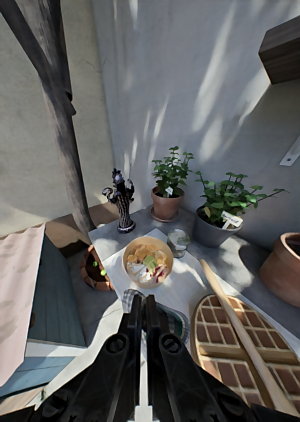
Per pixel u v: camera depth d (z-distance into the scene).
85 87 0.748
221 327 0.202
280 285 0.256
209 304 0.230
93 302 0.915
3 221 0.791
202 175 0.483
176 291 0.280
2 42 0.512
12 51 0.536
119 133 0.862
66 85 0.347
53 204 0.943
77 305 0.898
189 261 0.349
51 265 0.731
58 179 0.886
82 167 0.956
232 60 0.304
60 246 1.148
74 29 0.618
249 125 0.324
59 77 0.323
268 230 0.377
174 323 0.114
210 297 0.241
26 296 0.393
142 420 0.532
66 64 0.348
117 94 0.716
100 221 1.332
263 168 0.333
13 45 0.531
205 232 0.360
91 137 0.899
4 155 0.662
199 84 0.378
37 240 0.697
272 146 0.305
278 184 0.322
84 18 0.623
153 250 0.349
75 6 0.588
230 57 0.305
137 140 0.729
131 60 0.547
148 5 0.408
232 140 0.365
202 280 0.302
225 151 0.390
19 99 0.608
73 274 1.102
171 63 0.419
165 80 0.458
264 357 0.176
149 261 0.311
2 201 0.743
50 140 0.757
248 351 0.173
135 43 0.499
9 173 0.707
